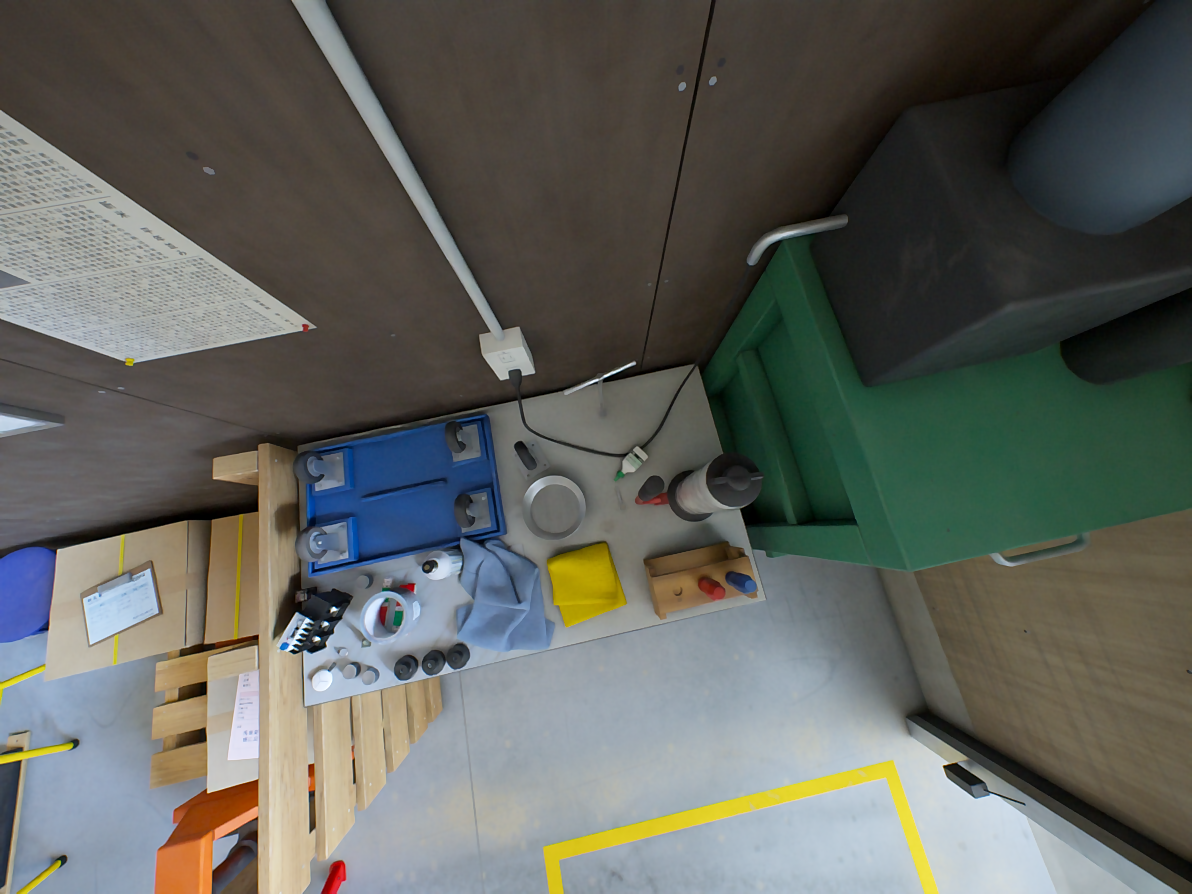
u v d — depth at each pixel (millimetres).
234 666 763
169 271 436
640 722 1516
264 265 455
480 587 856
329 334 603
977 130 383
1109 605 878
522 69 323
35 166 318
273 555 831
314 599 813
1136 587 826
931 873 1394
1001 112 387
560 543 905
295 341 602
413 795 1470
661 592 763
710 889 1392
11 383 560
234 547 1312
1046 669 1042
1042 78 438
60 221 362
